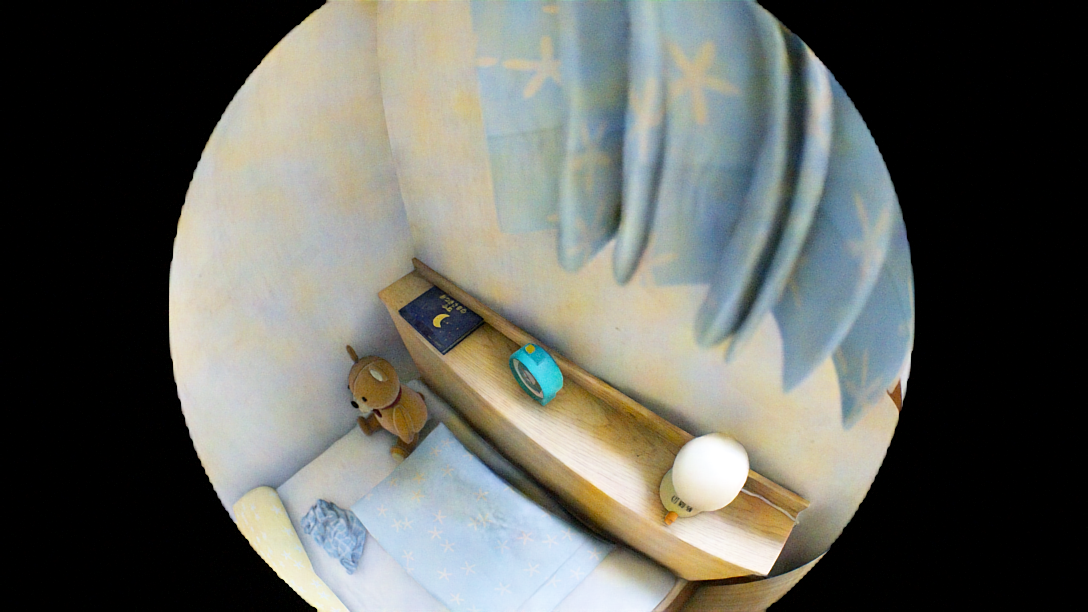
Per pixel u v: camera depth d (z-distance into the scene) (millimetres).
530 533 467
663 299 331
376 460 665
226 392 409
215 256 322
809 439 250
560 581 400
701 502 263
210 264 313
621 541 541
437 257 697
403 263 754
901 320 58
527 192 240
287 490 538
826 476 234
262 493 412
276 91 274
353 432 725
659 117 129
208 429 330
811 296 126
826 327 104
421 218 648
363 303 704
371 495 515
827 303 106
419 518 479
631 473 390
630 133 151
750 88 104
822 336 107
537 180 234
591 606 411
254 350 476
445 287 679
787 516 274
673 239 180
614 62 153
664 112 130
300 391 622
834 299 99
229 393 418
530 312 542
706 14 74
